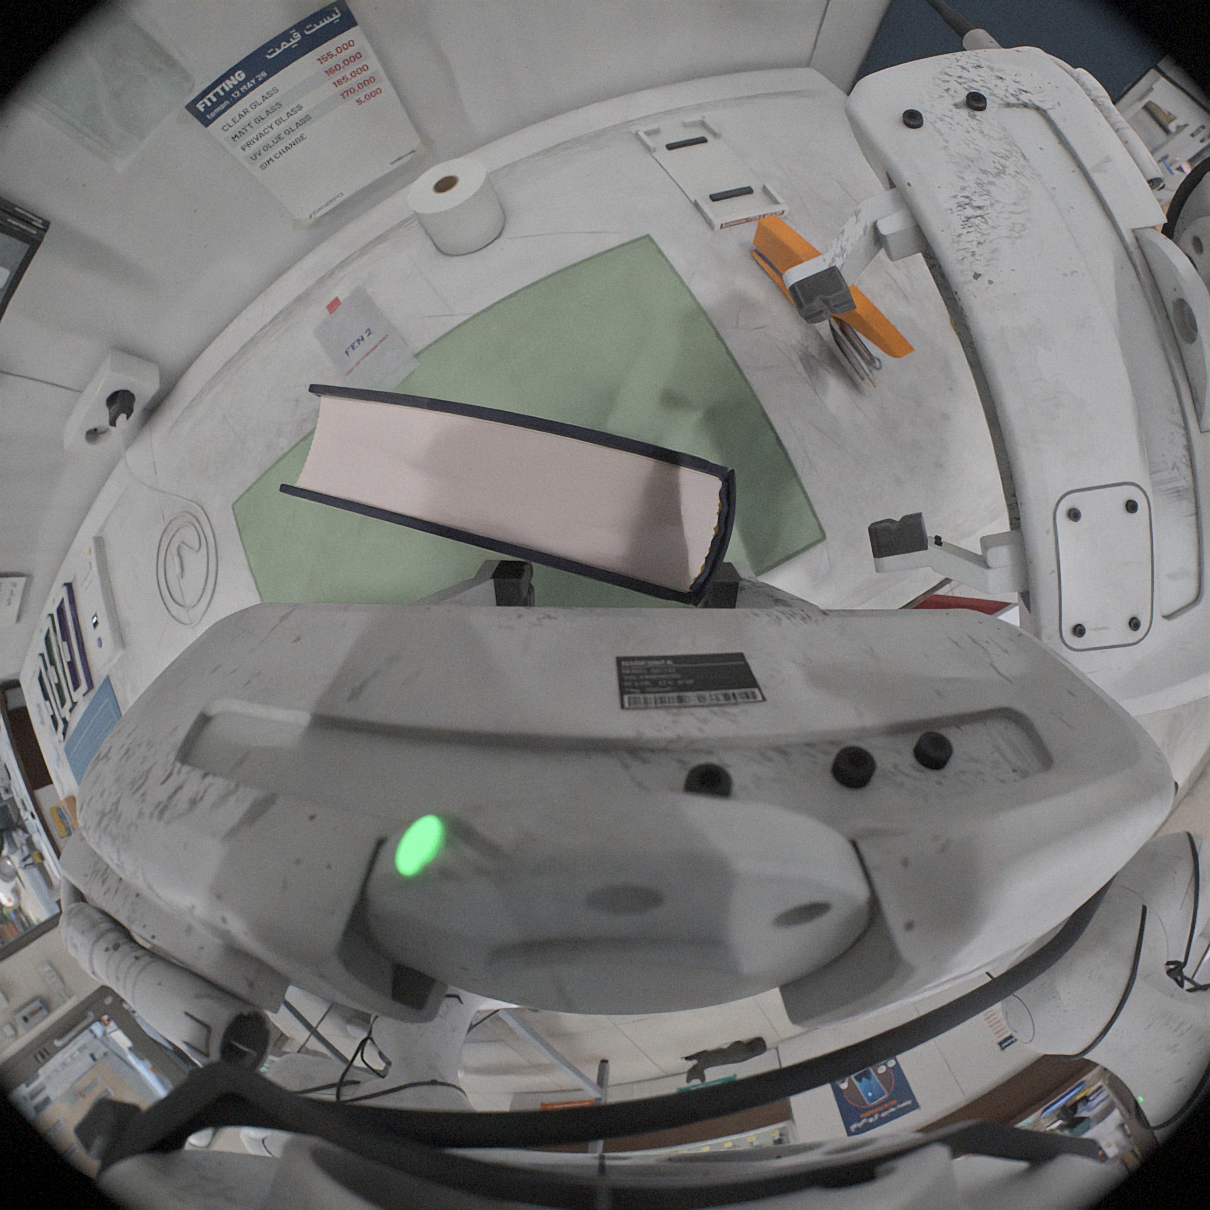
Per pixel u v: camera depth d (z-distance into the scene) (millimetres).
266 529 349
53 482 294
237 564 358
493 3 145
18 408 178
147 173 126
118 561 381
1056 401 65
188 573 366
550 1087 1411
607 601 327
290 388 341
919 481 304
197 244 230
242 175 198
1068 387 61
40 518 309
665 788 52
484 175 251
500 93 253
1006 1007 151
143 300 233
